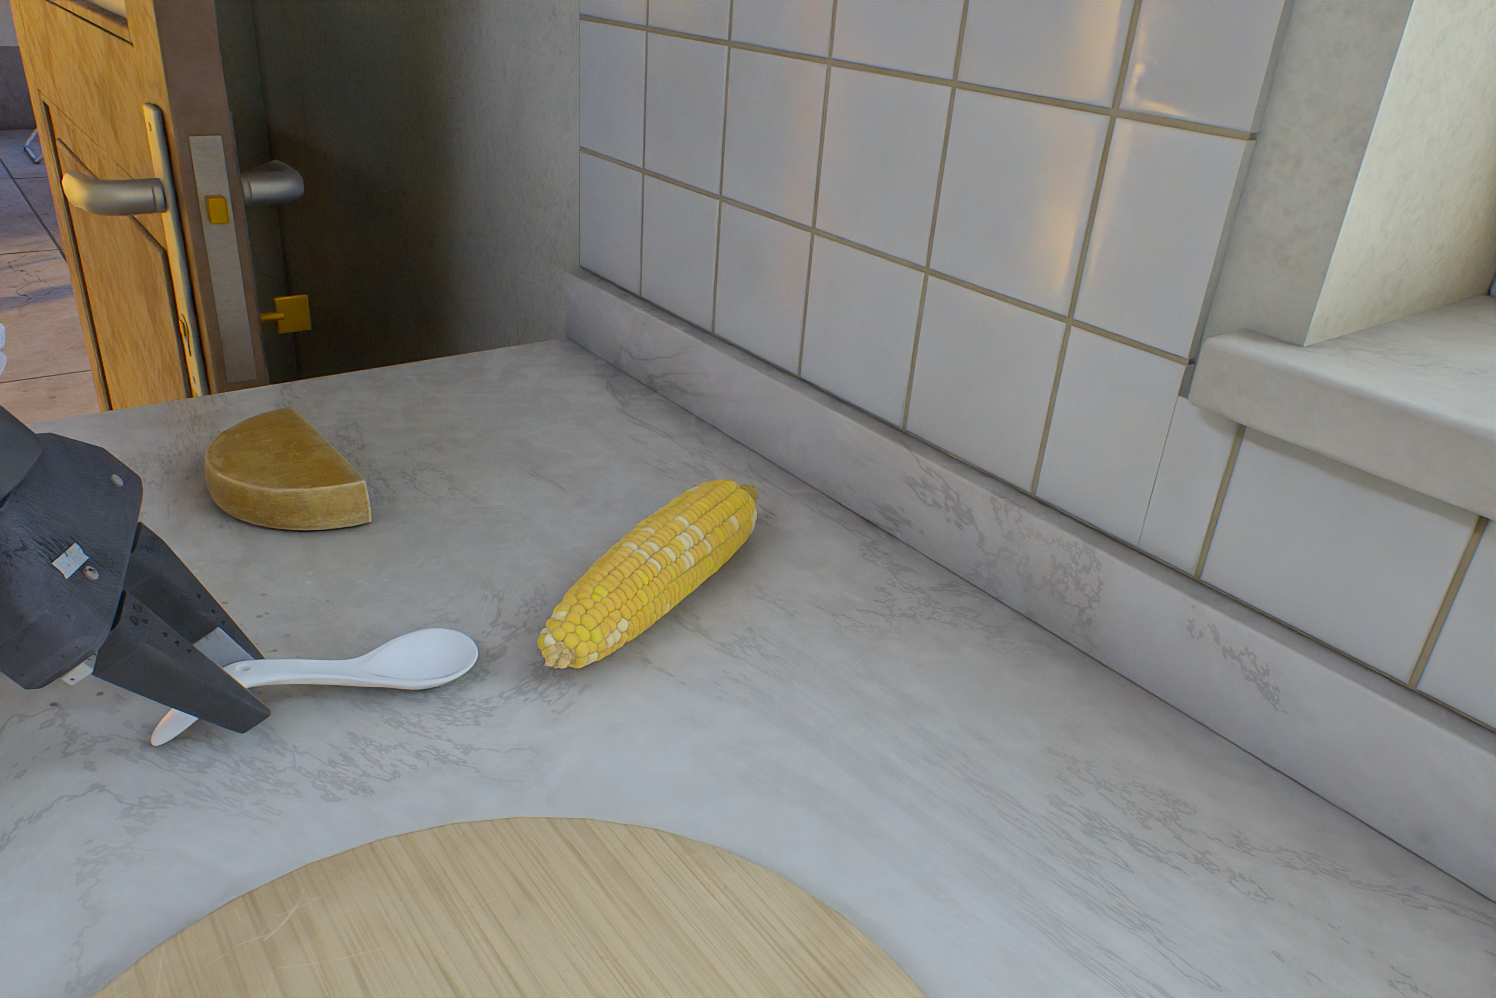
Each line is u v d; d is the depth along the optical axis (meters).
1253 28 0.437
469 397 0.814
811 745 0.482
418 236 1.232
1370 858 0.443
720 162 0.739
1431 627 0.434
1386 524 0.438
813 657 0.543
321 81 1.379
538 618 0.557
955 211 0.582
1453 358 0.457
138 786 0.432
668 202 0.799
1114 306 0.517
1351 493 0.447
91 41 0.957
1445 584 0.426
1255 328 0.472
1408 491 0.429
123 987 0.334
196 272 0.814
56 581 0.363
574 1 0.855
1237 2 0.440
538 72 0.927
